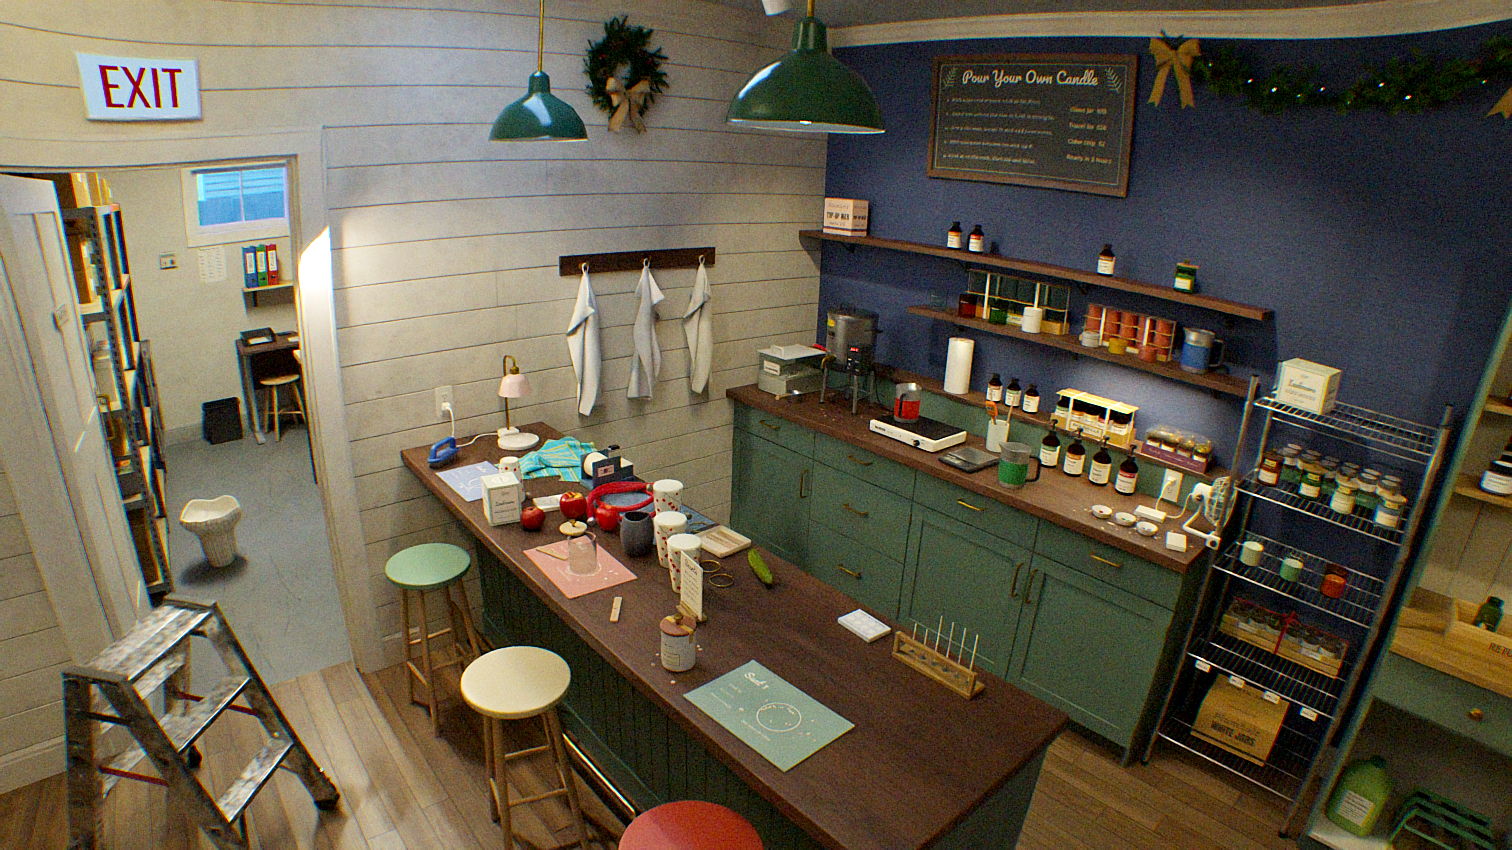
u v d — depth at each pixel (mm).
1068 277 2787
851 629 1830
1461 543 1990
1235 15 2170
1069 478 2885
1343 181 2091
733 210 3558
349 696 2793
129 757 1943
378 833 2169
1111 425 2857
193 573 3521
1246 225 2384
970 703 1575
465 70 2547
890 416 3334
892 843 1210
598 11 2806
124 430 3504
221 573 3553
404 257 2625
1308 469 2098
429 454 2798
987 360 3378
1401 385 2080
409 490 2895
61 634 2103
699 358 3592
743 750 1427
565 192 2977
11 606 1991
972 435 3324
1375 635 1901
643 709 2267
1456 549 2003
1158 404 2799
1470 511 1959
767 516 3893
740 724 1495
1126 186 2684
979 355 3406
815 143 3767
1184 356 2544
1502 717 1645
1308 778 2103
